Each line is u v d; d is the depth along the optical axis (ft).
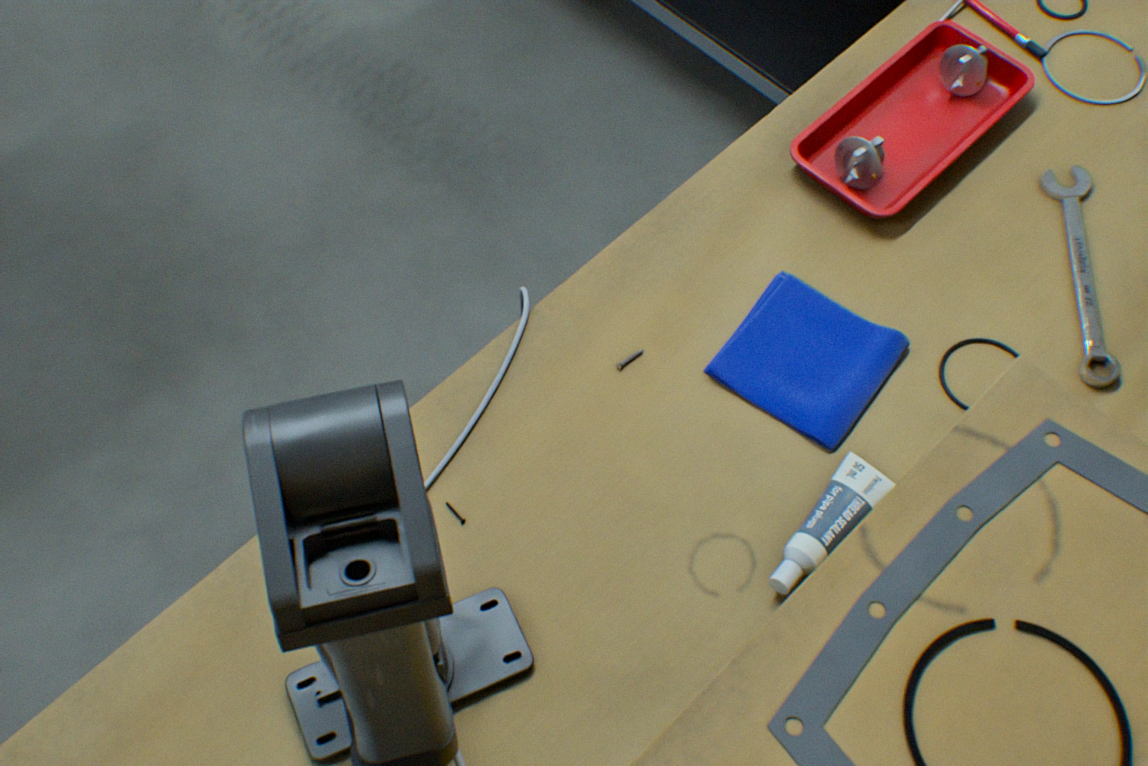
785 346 3.776
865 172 4.035
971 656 2.023
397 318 7.376
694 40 7.664
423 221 7.740
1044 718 1.973
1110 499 2.167
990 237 4.015
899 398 3.710
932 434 3.650
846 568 2.098
